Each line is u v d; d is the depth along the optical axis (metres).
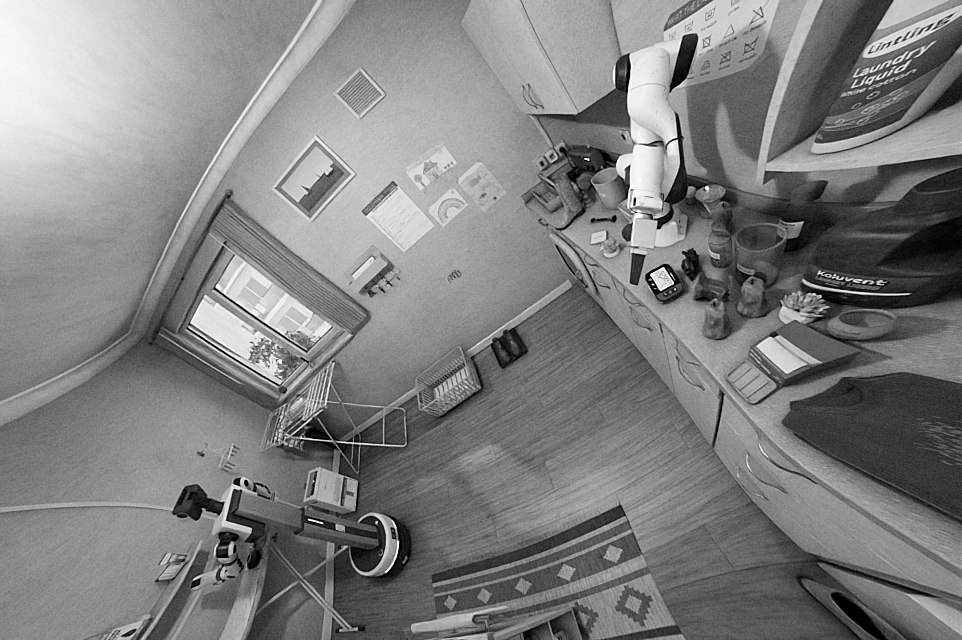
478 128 1.678
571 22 0.852
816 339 0.541
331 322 2.501
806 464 0.482
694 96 0.800
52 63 0.634
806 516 0.643
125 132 0.824
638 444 1.526
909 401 0.448
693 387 1.033
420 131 1.640
